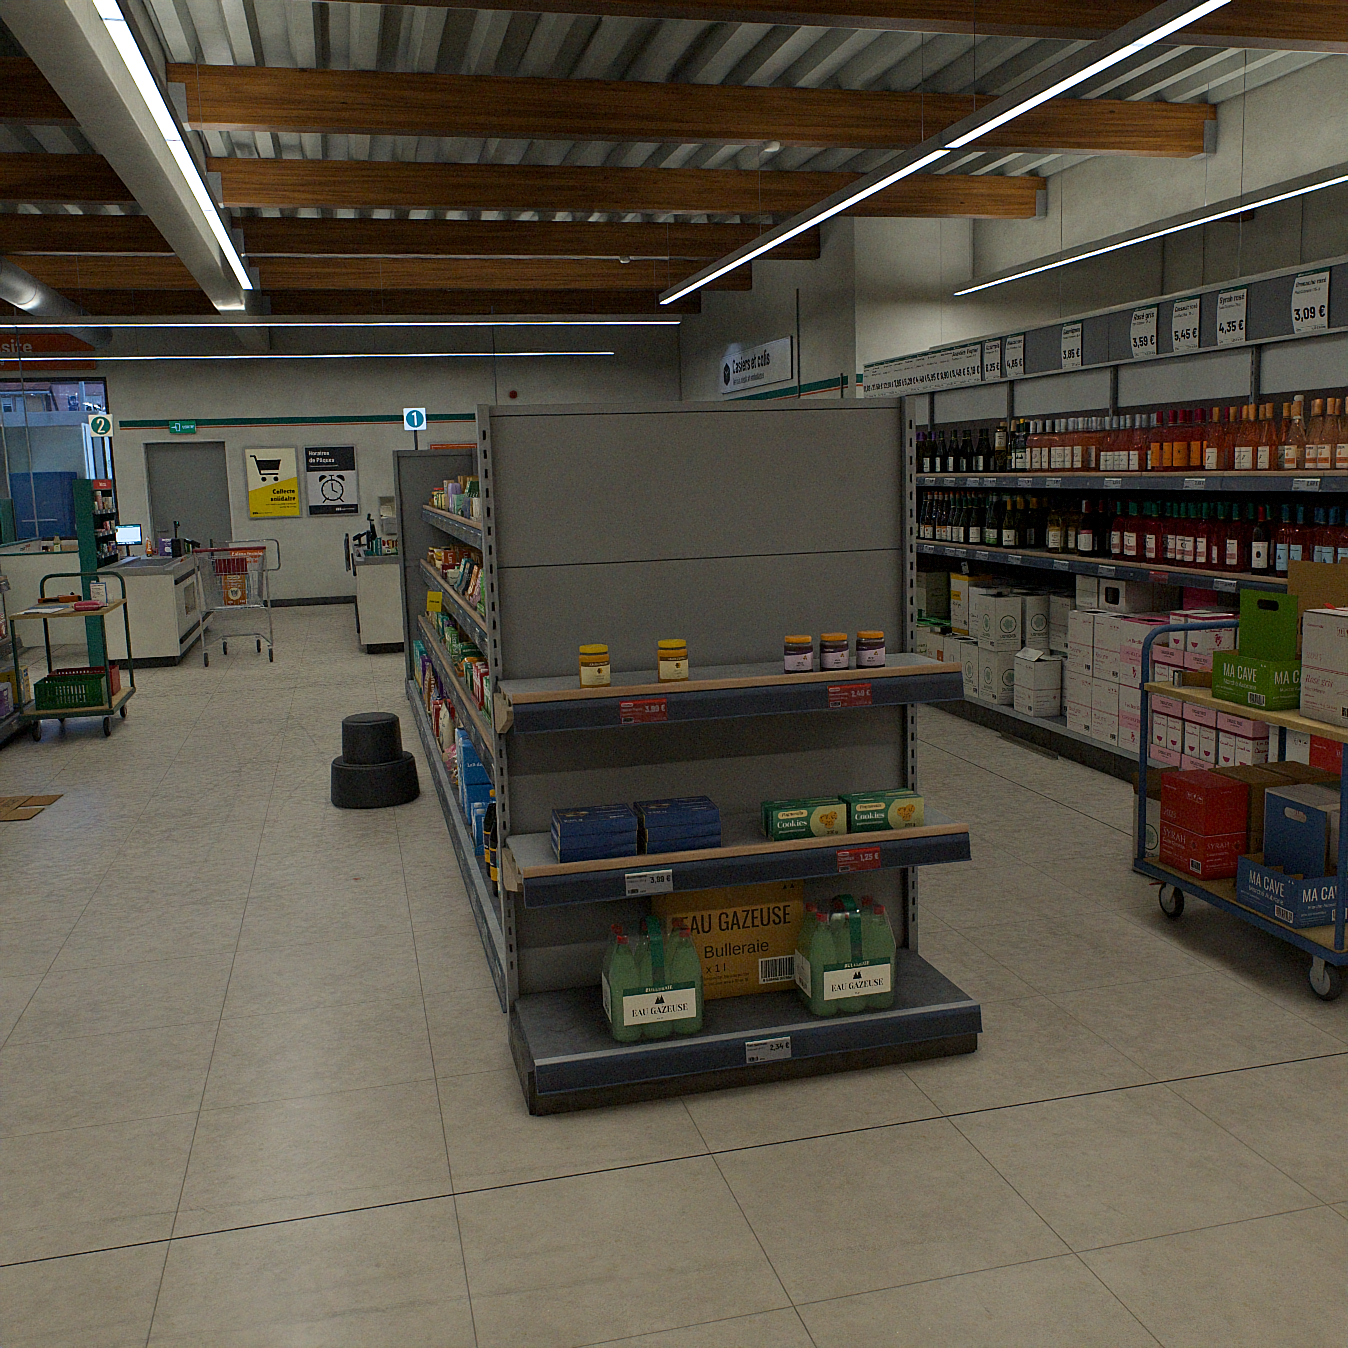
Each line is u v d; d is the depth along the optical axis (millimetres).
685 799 3545
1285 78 7915
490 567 3553
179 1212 2952
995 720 7853
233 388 16414
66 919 4973
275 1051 3767
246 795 6843
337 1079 3580
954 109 8114
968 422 9578
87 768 7617
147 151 6267
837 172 10180
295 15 6377
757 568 3736
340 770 6513
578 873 3314
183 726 8835
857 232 11600
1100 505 7174
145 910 5049
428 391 16987
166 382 16218
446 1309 2579
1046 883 5035
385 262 13541
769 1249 2743
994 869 5225
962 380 9492
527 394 17297
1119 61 7802
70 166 8897
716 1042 3393
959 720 8219
